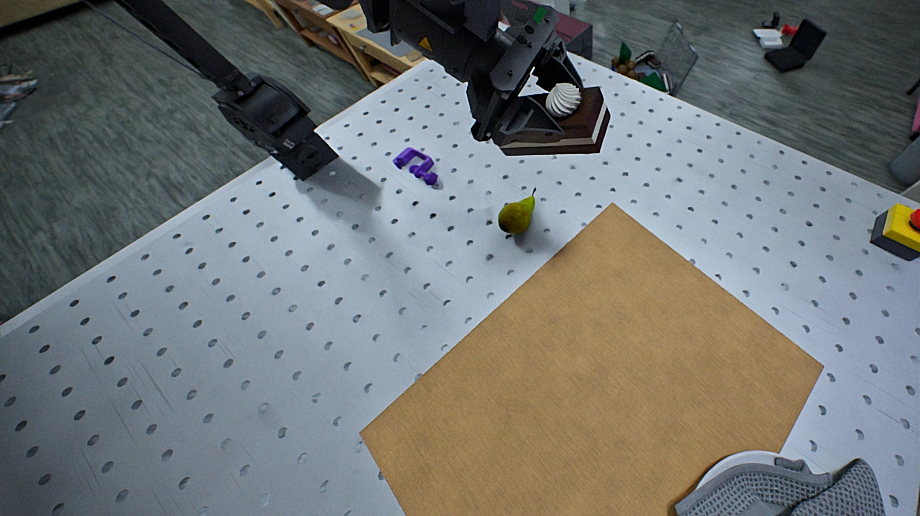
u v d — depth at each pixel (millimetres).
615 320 535
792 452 448
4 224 1657
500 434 453
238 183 683
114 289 560
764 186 685
